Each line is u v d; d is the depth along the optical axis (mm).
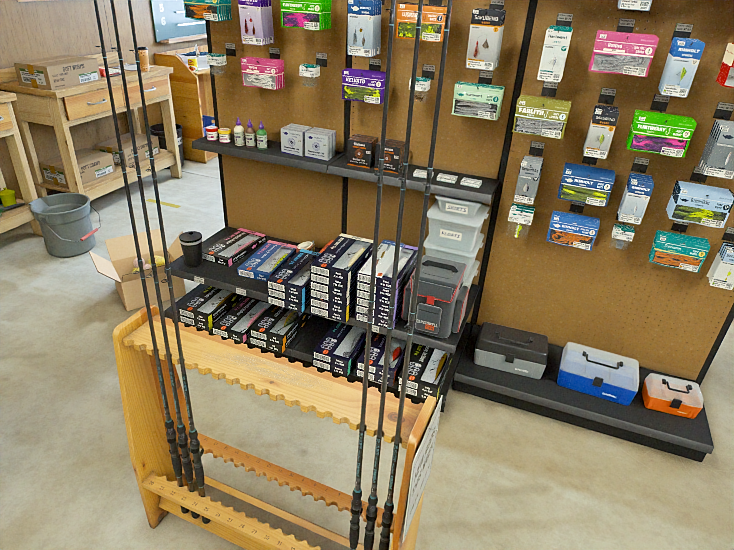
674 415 2047
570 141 1979
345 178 2424
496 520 1748
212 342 1334
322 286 2077
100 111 3399
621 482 1903
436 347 2040
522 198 1975
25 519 1662
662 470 1958
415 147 2222
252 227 2762
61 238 2981
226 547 1621
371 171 2157
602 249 2124
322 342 2222
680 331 2159
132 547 1604
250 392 2216
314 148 2241
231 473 1859
